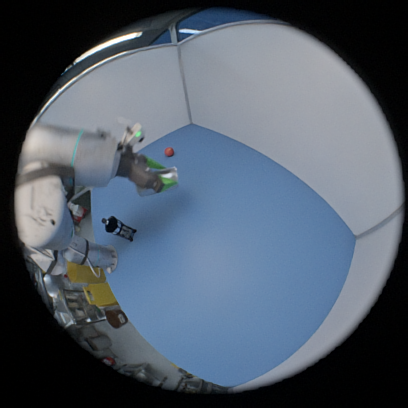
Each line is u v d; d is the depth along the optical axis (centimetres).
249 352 16.1
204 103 76.8
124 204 59.7
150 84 52.9
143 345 45.2
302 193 54.9
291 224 46.7
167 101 75.2
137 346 40.9
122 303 30.1
